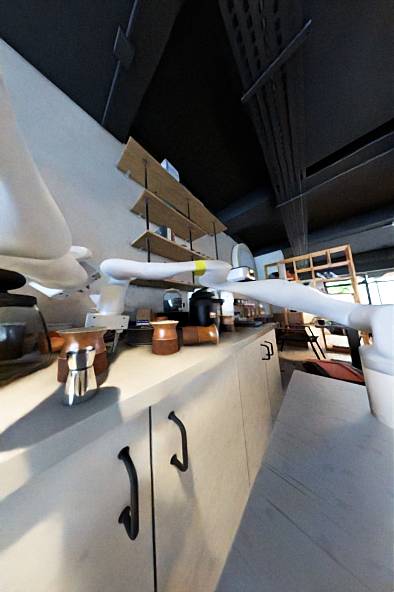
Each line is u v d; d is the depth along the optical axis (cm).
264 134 104.9
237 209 194.7
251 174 160.0
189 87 96.2
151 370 29.2
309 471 19.8
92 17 61.4
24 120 67.9
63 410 17.8
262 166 128.5
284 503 16.7
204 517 31.0
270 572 12.4
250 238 305.3
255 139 107.8
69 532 15.6
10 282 30.2
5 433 14.6
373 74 79.3
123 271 37.3
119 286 39.2
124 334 80.0
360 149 117.5
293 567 12.6
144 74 76.6
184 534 26.6
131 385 23.4
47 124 74.4
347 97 87.7
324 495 17.3
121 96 84.1
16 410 18.1
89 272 28.3
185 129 118.3
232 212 200.0
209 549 30.9
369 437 24.6
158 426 25.3
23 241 9.7
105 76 76.8
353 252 404.5
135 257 104.1
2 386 24.6
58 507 15.2
